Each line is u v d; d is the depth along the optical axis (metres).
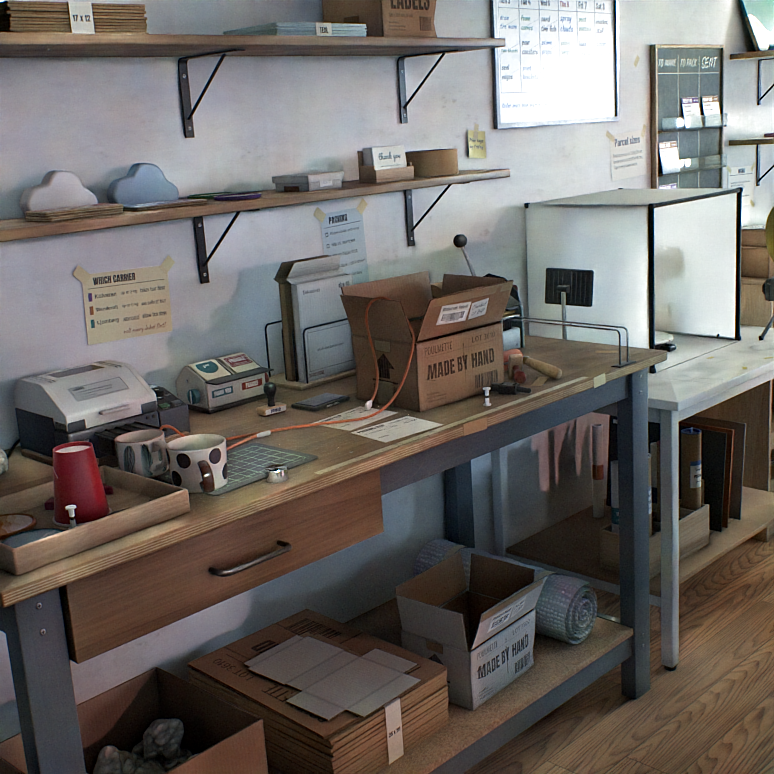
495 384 2.305
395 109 2.805
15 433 2.160
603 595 3.379
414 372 2.186
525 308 3.301
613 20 3.436
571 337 3.134
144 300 2.334
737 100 4.080
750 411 3.640
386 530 2.974
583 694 2.814
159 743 2.055
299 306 2.431
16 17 1.835
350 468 1.883
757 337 3.336
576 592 2.636
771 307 3.511
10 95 2.070
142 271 2.322
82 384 2.024
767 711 2.680
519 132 3.178
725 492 3.231
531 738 2.631
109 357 2.292
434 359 2.202
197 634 2.549
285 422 2.187
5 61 2.055
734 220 3.238
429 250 2.962
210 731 2.099
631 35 3.529
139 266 2.317
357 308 2.238
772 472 3.855
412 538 3.056
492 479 3.204
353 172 2.727
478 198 3.083
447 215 2.997
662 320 3.482
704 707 2.716
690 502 3.117
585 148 3.423
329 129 2.653
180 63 2.322
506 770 2.509
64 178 2.086
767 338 3.313
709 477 3.219
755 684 2.808
